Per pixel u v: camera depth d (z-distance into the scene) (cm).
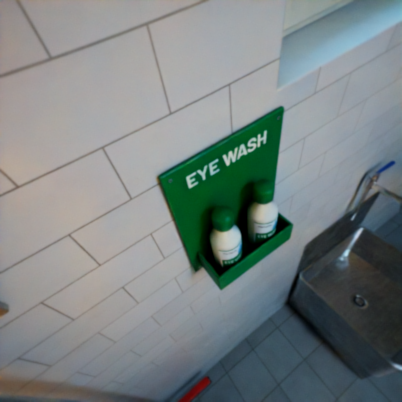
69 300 45.2
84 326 52.6
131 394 95.5
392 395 134.7
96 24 24.2
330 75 48.8
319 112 54.3
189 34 29.5
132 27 25.9
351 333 117.9
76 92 26.5
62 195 32.4
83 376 65.3
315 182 75.8
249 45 34.8
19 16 21.3
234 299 100.0
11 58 22.5
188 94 33.9
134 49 27.2
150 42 27.6
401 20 51.3
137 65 28.2
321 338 153.3
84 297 47.0
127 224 41.9
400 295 142.4
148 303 62.2
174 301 70.0
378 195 126.2
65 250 38.0
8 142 25.9
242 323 131.6
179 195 43.1
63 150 29.2
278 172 59.9
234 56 34.5
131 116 31.2
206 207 49.7
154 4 25.9
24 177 28.7
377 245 142.4
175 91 32.6
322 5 53.5
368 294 144.8
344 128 65.2
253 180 53.5
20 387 52.6
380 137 82.7
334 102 55.3
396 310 138.3
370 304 141.6
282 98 45.0
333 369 143.8
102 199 36.2
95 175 33.3
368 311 139.6
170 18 27.4
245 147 45.4
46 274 38.7
